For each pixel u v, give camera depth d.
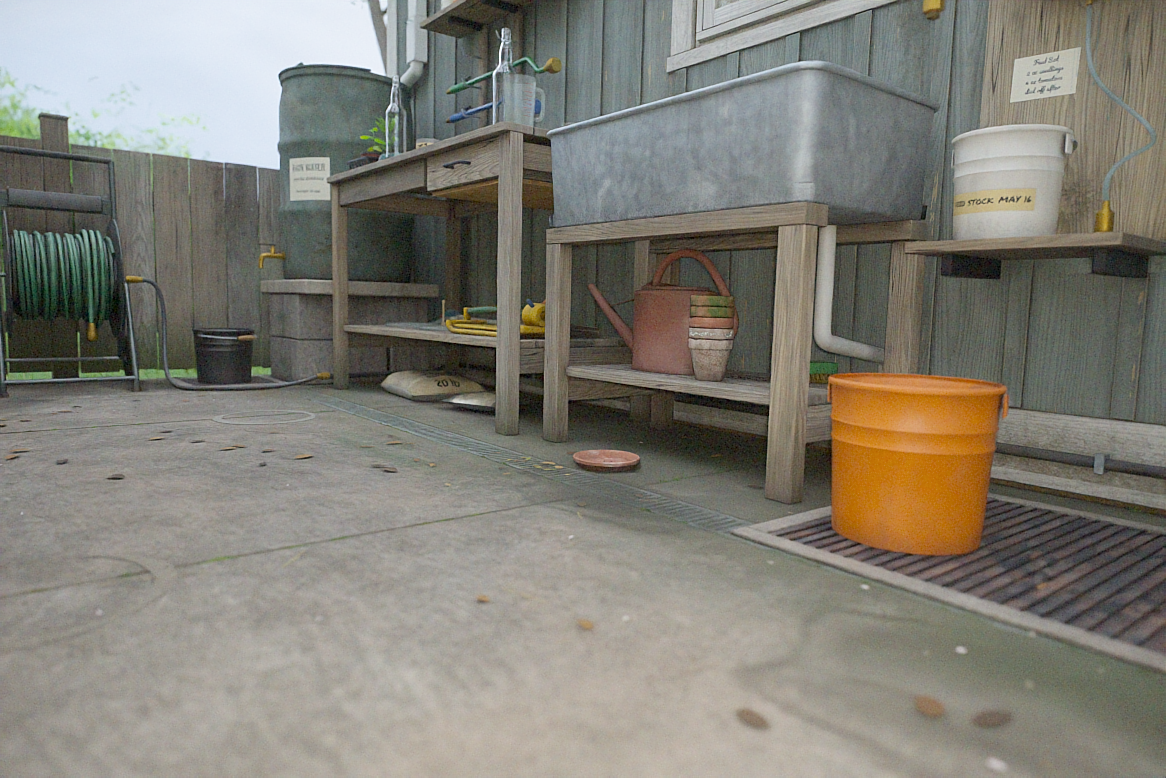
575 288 2.777
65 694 0.692
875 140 1.476
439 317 3.601
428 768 0.596
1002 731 0.669
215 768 0.589
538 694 0.713
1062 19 1.484
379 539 1.163
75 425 2.093
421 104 3.647
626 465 1.669
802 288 1.386
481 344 2.215
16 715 0.656
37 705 0.672
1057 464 1.547
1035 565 1.097
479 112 3.098
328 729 0.646
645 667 0.772
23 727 0.638
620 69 2.533
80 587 0.944
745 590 0.990
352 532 1.196
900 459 1.123
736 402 2.197
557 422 2.000
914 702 0.715
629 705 0.697
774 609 0.929
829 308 1.587
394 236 3.295
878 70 1.819
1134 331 1.434
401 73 3.797
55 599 0.905
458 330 2.467
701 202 1.565
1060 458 1.510
